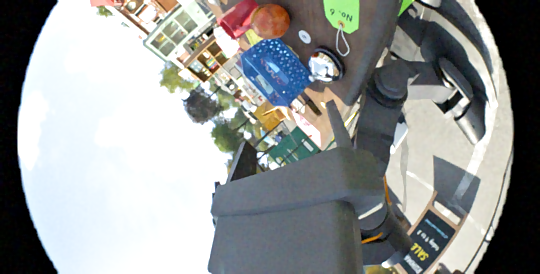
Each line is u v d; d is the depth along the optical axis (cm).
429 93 31.6
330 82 28.0
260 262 5.3
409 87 32.3
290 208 6.3
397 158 139.9
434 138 68.9
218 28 42.0
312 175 6.5
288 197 6.5
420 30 28.1
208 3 48.7
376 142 31.6
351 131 216.8
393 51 50.5
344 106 37.7
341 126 8.7
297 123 121.4
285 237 5.5
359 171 5.6
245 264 5.5
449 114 29.0
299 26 26.0
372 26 13.1
